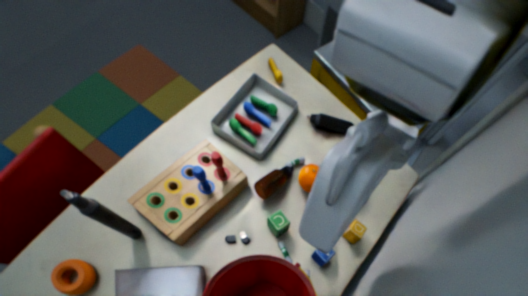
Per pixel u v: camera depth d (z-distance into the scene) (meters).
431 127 1.102
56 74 0.742
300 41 1.053
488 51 0.065
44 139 0.267
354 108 0.497
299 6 0.973
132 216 0.321
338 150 0.103
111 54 0.803
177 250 0.334
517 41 0.684
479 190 0.253
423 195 0.450
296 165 0.402
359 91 0.109
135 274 0.298
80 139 0.746
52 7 0.752
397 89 0.070
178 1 0.900
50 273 0.286
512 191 0.195
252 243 0.367
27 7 0.726
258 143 0.384
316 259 0.376
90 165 0.344
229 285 0.278
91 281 0.288
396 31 0.059
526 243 0.146
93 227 0.306
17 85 0.702
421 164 1.181
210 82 0.905
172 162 0.344
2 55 0.693
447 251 0.231
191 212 0.317
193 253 0.340
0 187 0.252
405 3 0.060
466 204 0.260
